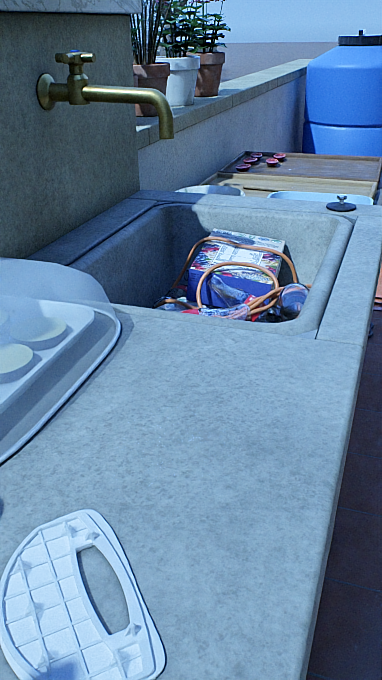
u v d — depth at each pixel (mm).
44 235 987
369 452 1849
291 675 330
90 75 1056
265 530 425
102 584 386
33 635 352
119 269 1024
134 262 1078
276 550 409
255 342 676
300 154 2103
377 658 1250
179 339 686
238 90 2179
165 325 718
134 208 1182
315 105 3095
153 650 342
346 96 2965
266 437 520
